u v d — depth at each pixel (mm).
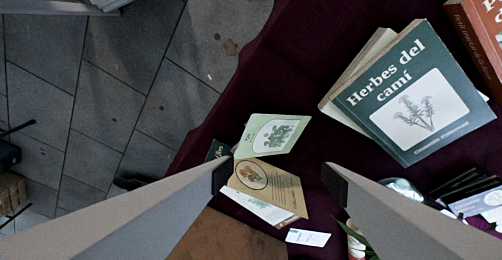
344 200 67
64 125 1319
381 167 377
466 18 219
